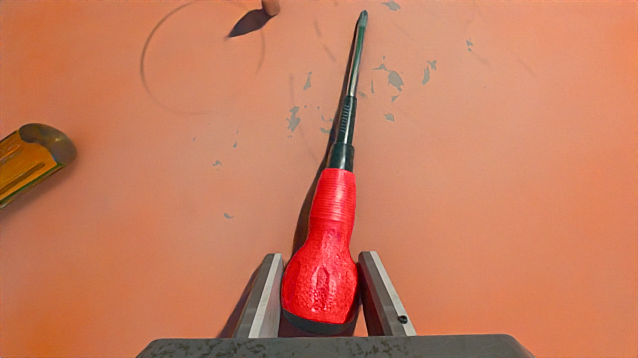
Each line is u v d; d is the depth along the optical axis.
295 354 0.057
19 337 0.154
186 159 0.162
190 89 0.171
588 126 0.135
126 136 0.171
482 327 0.124
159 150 0.165
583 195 0.129
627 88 0.136
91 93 0.181
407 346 0.058
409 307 0.130
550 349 0.119
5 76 0.195
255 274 0.143
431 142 0.144
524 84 0.143
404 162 0.144
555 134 0.136
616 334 0.116
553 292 0.123
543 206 0.131
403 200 0.140
